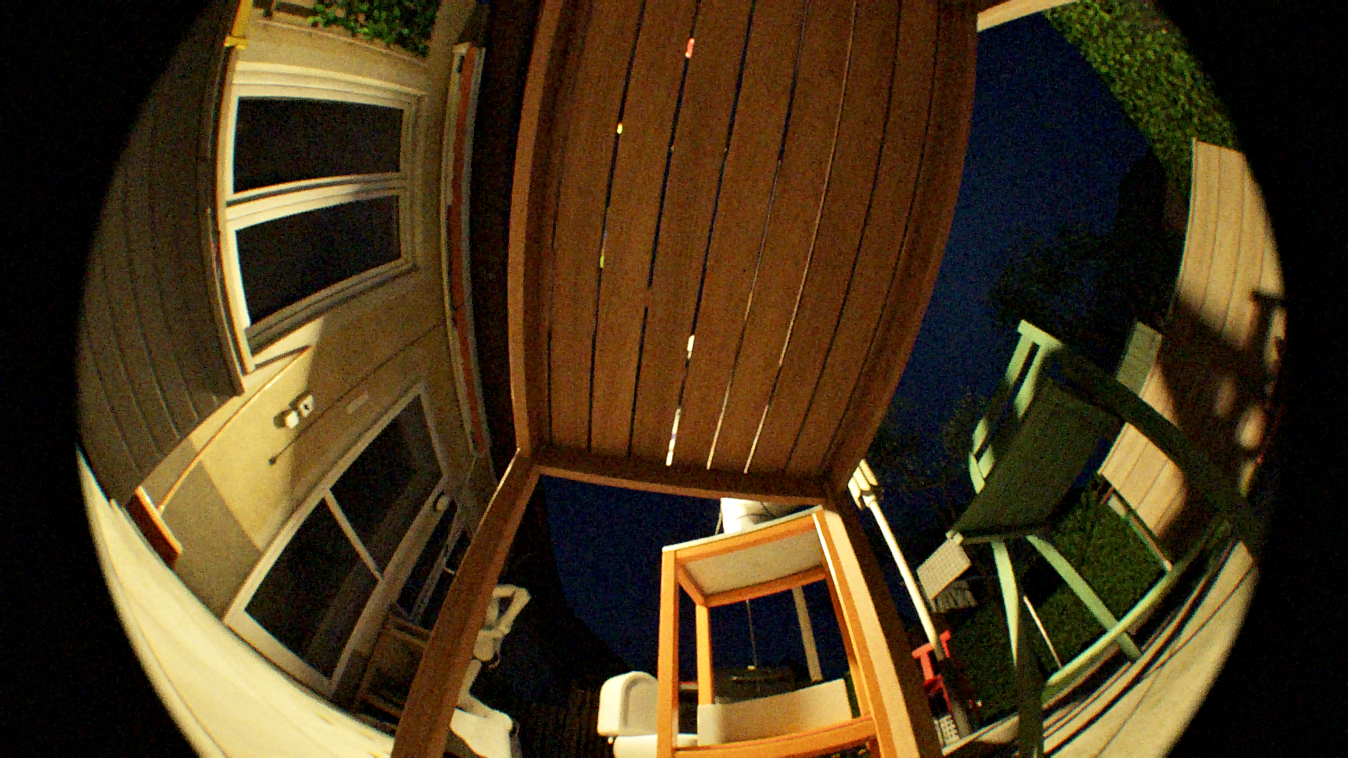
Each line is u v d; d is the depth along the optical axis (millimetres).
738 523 1044
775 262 561
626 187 506
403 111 1520
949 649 3754
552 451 719
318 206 1128
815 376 658
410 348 2172
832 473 748
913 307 534
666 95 436
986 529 487
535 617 5437
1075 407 342
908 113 424
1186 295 455
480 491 3526
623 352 636
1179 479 470
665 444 730
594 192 508
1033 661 271
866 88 412
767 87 426
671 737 495
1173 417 555
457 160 1973
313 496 1205
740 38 386
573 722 2890
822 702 507
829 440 729
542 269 564
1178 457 145
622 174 496
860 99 423
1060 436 394
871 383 649
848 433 711
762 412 695
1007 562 473
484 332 3064
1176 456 149
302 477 1157
